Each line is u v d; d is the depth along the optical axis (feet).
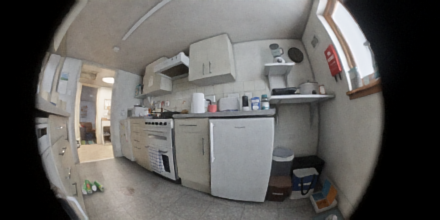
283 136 3.895
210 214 2.232
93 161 3.784
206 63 4.442
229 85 4.987
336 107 1.871
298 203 1.770
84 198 0.972
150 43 4.332
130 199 2.255
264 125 2.552
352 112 1.052
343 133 1.448
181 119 3.739
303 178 2.036
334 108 1.995
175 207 2.450
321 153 2.674
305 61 3.385
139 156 5.029
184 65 4.880
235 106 4.057
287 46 3.747
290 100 3.167
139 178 3.834
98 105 7.814
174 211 2.255
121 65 5.639
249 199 2.530
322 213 0.797
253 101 3.387
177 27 3.599
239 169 2.755
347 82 1.140
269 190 2.479
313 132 3.250
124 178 3.448
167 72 5.477
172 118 4.085
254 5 2.315
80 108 10.799
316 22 1.530
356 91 0.764
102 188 2.002
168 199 2.811
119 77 6.129
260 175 2.490
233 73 4.443
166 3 2.195
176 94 6.323
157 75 5.824
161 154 3.888
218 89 5.213
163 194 3.054
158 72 5.174
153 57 5.733
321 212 0.858
